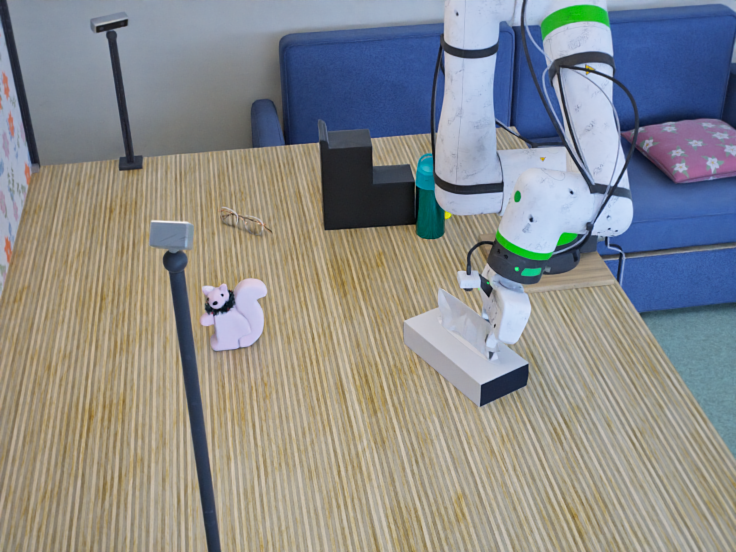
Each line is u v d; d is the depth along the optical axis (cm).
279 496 171.6
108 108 388.0
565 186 176.0
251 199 258.0
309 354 204.2
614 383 195.2
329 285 224.8
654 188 356.9
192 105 392.8
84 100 384.9
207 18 376.5
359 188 239.4
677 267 354.6
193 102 392.2
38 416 189.6
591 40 187.9
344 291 222.8
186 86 388.5
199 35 379.2
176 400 192.9
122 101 264.6
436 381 196.5
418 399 192.1
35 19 366.8
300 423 186.9
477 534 164.0
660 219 343.6
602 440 182.0
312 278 227.3
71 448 182.2
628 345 205.1
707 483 172.7
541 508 168.5
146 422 187.8
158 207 255.3
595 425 185.3
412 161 274.4
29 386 197.0
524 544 162.1
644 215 344.1
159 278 228.2
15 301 221.4
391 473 175.8
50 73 377.6
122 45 376.6
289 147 282.6
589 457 178.4
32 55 373.2
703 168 355.1
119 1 368.2
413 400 191.9
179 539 164.0
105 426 187.0
